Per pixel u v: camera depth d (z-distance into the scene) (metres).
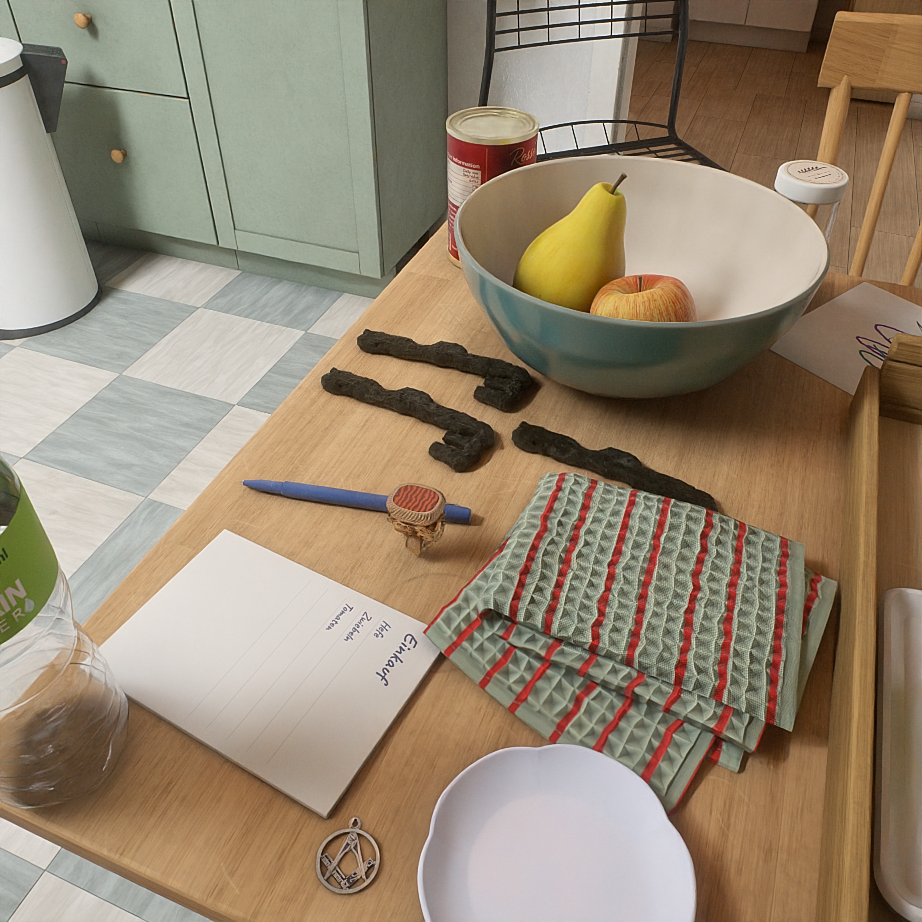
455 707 0.382
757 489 0.492
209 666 0.395
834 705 0.373
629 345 0.456
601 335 0.456
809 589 0.412
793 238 0.553
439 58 1.942
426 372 0.582
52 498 1.539
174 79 1.815
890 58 0.848
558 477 0.467
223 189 1.957
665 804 0.344
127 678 0.389
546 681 0.386
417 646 0.403
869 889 0.315
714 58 3.626
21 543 0.270
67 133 2.029
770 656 0.377
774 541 0.433
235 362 1.869
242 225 2.012
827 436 0.528
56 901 1.004
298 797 0.346
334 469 0.506
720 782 0.354
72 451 1.639
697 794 0.350
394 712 0.376
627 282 0.535
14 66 1.670
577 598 0.401
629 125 2.994
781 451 0.518
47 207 1.837
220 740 0.365
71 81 1.924
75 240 1.950
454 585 0.437
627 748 0.362
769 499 0.485
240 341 1.933
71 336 1.952
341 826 0.341
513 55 1.929
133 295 2.093
